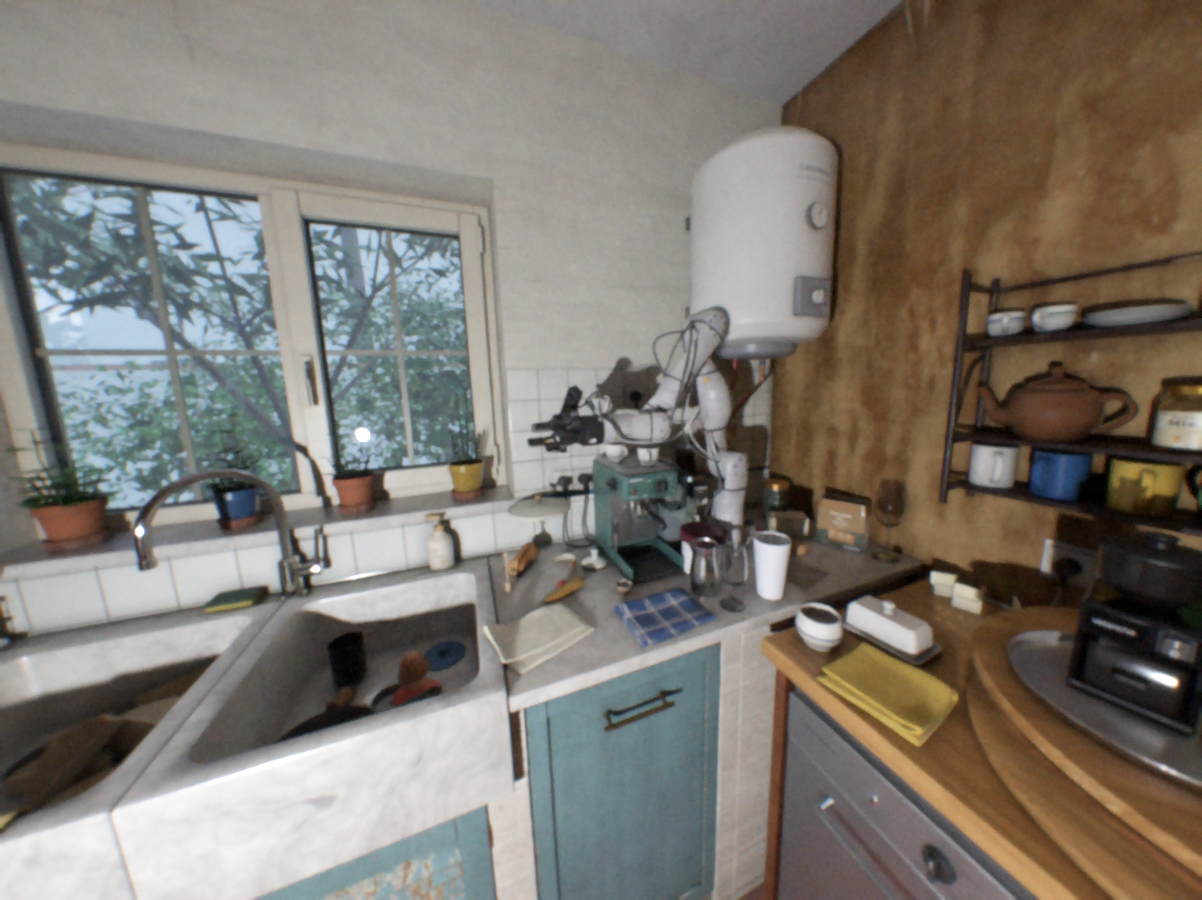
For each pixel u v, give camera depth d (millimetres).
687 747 878
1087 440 761
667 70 1230
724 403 1060
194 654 854
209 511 1065
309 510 1139
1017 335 821
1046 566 841
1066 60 758
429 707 613
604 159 1191
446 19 984
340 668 862
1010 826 458
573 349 1233
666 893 918
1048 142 793
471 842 691
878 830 624
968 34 898
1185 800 378
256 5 843
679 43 1143
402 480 1227
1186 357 659
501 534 1215
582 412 1269
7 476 887
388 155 976
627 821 838
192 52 815
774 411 1577
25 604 822
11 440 901
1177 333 666
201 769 515
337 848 572
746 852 1006
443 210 1171
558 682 680
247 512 1006
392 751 585
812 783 749
